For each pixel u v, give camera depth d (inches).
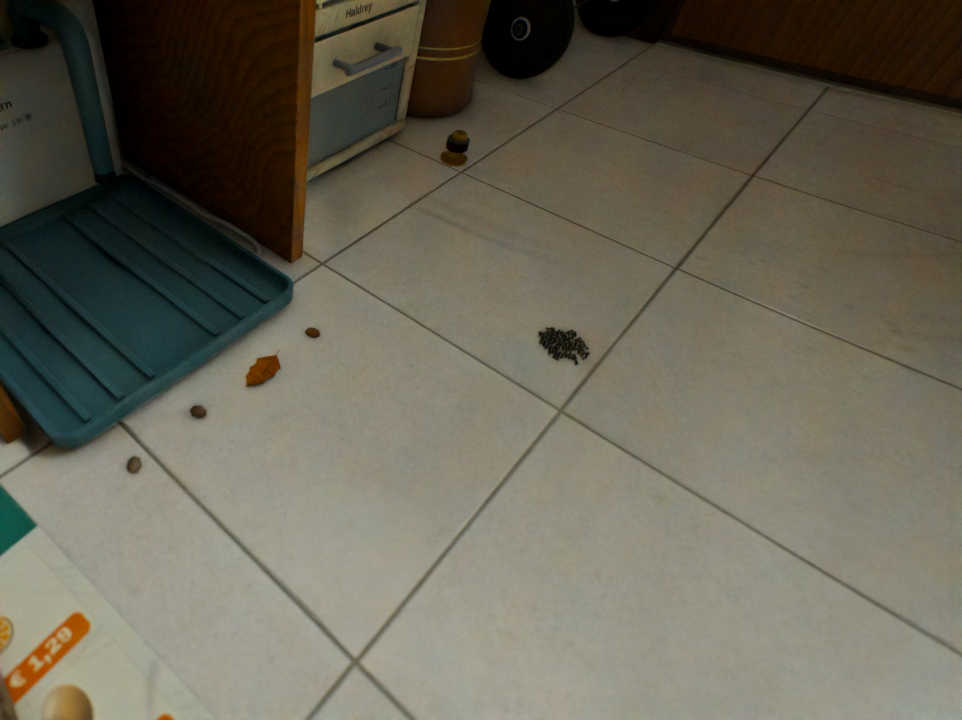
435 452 20.05
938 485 19.50
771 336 24.19
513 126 36.91
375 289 25.85
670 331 24.31
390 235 28.64
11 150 25.18
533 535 18.00
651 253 27.99
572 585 16.95
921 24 37.36
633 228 29.40
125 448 19.99
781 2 41.01
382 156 33.99
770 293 26.07
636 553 17.65
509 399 21.69
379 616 16.30
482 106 38.84
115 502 18.59
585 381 22.41
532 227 29.32
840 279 26.80
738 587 17.01
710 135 36.43
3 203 26.21
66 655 15.47
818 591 17.00
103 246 26.53
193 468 19.50
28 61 23.78
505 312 24.96
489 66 43.59
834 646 16.00
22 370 21.62
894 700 15.18
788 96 40.44
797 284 26.52
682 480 19.41
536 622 16.23
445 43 34.18
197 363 21.81
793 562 17.57
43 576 16.88
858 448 20.43
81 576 16.90
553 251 27.98
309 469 19.53
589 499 18.88
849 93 40.73
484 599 16.65
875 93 40.34
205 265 25.97
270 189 25.18
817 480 19.52
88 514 18.30
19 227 27.30
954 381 22.64
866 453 20.30
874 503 18.98
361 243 28.16
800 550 17.83
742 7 42.50
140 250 26.66
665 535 18.06
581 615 16.38
